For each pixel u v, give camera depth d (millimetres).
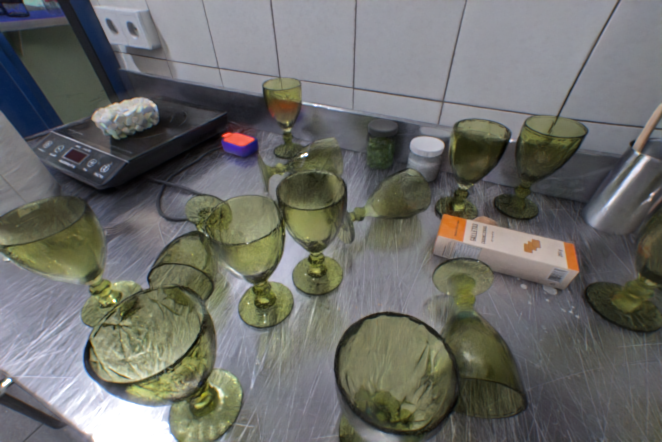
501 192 644
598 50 491
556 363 382
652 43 466
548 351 393
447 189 656
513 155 616
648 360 385
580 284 468
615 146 552
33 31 2113
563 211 595
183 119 803
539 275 459
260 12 700
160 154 708
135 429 339
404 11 573
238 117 896
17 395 1200
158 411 351
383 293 463
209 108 856
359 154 773
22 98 1650
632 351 393
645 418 341
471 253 484
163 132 747
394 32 601
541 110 568
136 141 714
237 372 381
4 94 1594
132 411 352
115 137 714
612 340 403
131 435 335
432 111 657
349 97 724
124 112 711
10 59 1580
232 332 421
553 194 625
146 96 1031
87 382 377
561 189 613
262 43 743
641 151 520
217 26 773
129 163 652
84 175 652
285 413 346
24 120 1678
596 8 468
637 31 465
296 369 382
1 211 582
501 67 556
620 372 374
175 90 950
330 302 453
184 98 953
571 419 338
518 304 444
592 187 587
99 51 973
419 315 434
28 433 1107
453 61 584
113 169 643
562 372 374
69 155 696
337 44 664
